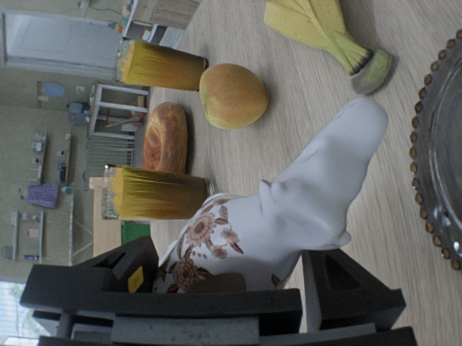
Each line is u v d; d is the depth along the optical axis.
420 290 0.170
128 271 0.111
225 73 0.315
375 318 0.104
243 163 0.384
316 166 0.096
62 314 0.088
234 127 0.337
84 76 3.997
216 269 0.121
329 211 0.092
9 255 3.446
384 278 0.197
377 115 0.098
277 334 0.091
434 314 0.157
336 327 0.107
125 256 0.120
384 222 0.204
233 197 0.143
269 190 0.098
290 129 0.309
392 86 0.204
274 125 0.333
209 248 0.123
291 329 0.089
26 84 3.891
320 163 0.096
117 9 3.074
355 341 0.071
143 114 4.383
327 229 0.092
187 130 0.567
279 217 0.098
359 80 0.211
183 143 0.521
